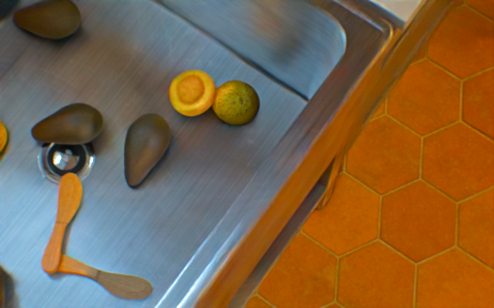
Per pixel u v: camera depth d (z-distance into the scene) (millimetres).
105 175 1590
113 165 1595
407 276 2143
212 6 1555
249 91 1600
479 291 2132
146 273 1542
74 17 1613
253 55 1613
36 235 1561
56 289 1535
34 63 1648
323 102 1303
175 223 1566
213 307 1421
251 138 1608
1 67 1646
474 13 2327
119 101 1627
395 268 2149
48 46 1657
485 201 2192
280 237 1964
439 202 2191
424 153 2225
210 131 1611
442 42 2305
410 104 2261
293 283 2139
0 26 1667
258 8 1458
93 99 1629
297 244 2164
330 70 1450
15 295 1533
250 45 1588
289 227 1970
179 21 1670
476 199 2193
